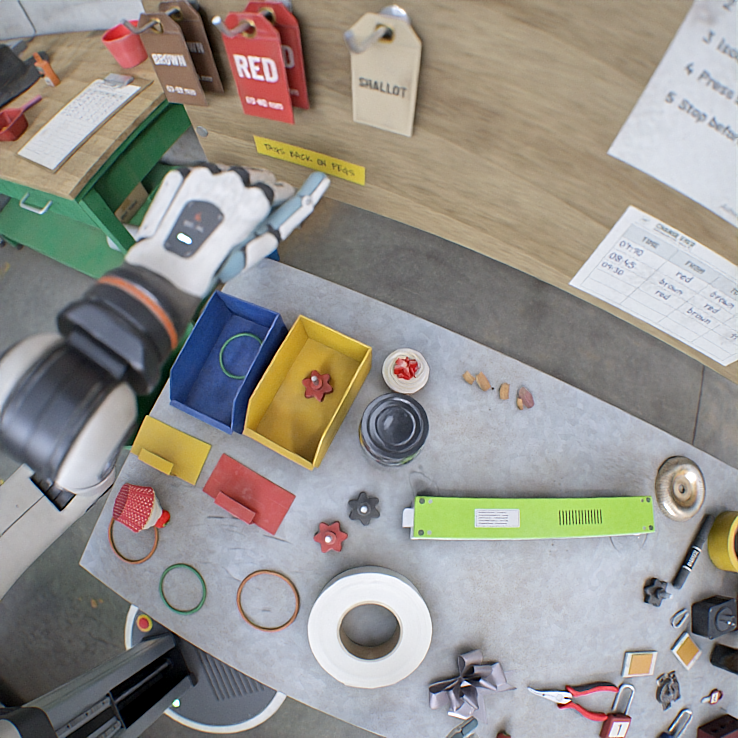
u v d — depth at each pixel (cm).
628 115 19.7
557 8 15.9
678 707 43.3
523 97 22.5
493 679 46.1
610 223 28.5
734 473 54.1
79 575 122.8
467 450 56.6
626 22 14.6
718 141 17.4
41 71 71.4
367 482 55.6
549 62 19.3
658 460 55.4
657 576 50.2
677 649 45.8
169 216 22.5
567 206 29.3
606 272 33.6
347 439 57.3
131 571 51.7
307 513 54.4
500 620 49.6
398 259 157.3
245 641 49.2
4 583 29.6
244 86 26.2
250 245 24.3
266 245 25.4
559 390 58.9
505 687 46.6
